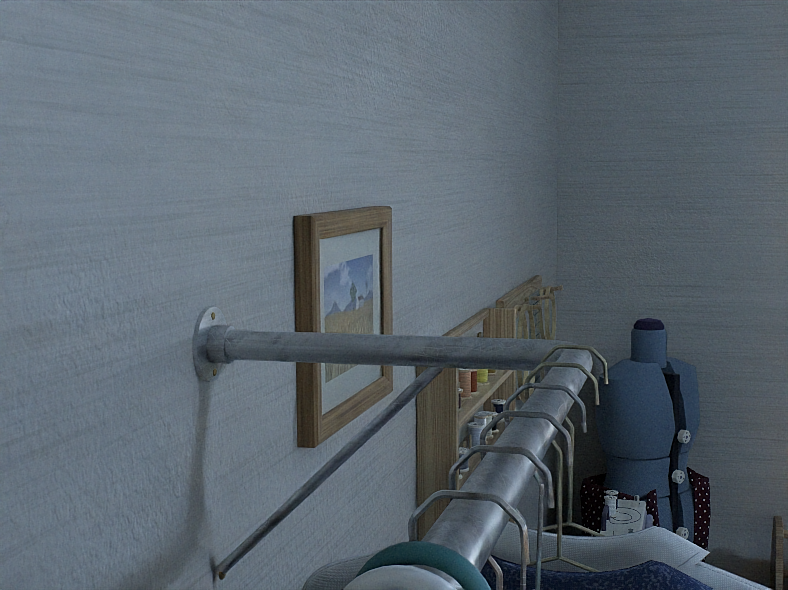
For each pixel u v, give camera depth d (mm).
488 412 2007
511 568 769
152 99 850
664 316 3177
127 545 826
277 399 1114
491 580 771
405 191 1578
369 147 1404
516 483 505
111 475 801
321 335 923
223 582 995
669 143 3124
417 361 898
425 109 1682
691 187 3121
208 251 952
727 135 3081
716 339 3147
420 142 1656
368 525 1432
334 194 1274
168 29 873
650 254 3169
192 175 919
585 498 3003
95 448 779
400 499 1584
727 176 3092
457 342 890
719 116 3081
